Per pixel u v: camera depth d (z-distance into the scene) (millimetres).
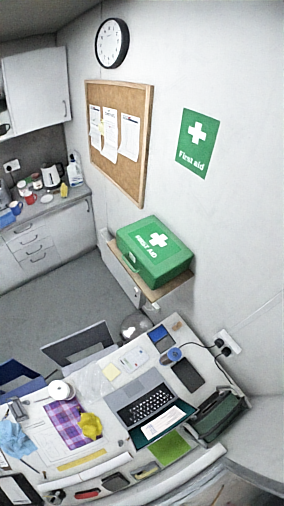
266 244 501
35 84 943
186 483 377
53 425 701
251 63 265
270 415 512
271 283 530
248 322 681
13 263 1656
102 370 922
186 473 417
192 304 1022
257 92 307
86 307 1911
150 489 369
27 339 1643
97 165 1268
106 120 906
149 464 577
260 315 611
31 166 1663
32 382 1055
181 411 685
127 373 927
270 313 568
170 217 871
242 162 457
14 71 780
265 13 130
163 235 885
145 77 560
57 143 1658
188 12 259
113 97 758
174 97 521
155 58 469
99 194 1515
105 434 702
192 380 888
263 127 351
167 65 456
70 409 772
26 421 686
